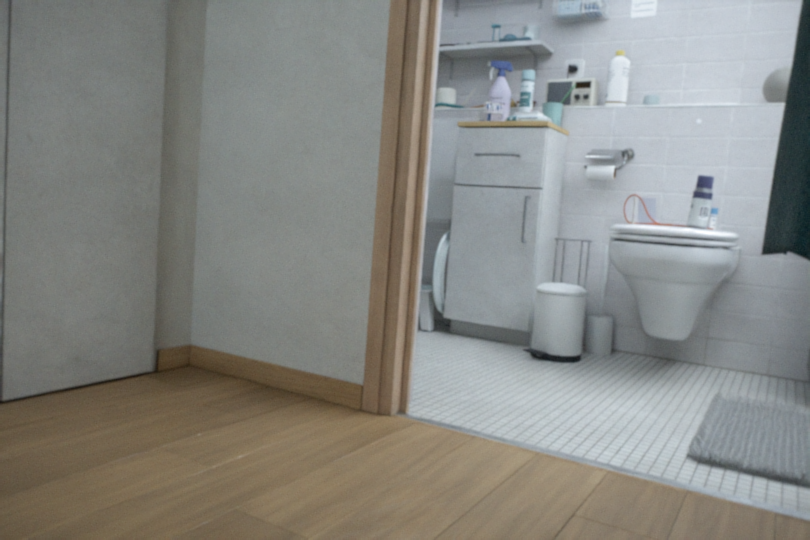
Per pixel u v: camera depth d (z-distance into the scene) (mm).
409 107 1421
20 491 976
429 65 1440
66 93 1399
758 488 1206
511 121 2379
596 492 1134
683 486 1186
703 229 1852
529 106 2539
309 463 1168
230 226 1703
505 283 2416
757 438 1483
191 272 1771
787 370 2184
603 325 2362
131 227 1573
